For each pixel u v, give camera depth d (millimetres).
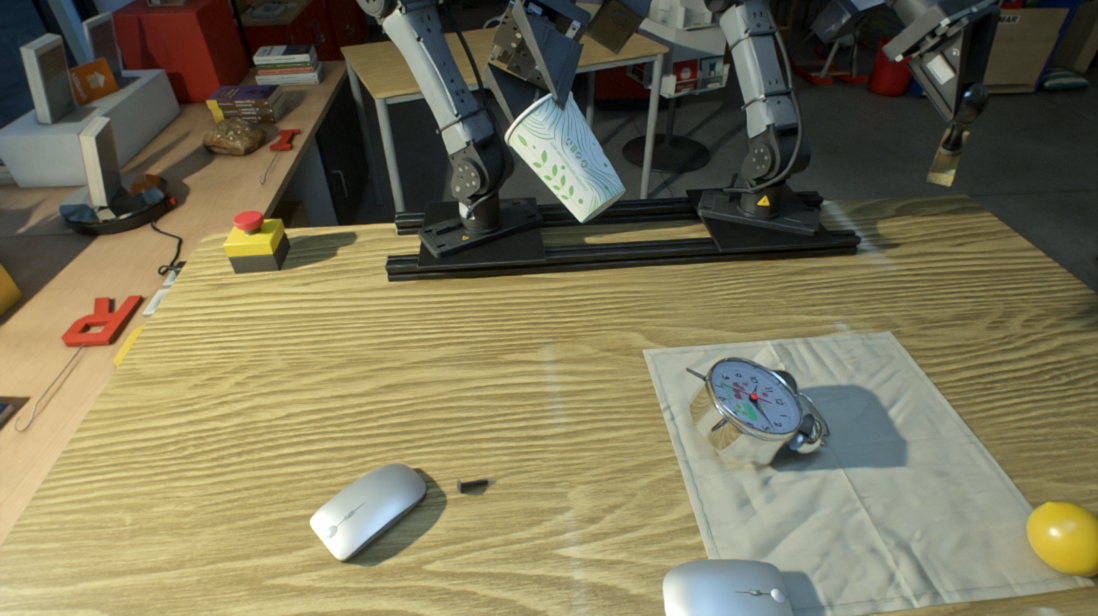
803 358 746
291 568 533
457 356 750
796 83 4150
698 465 620
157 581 523
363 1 757
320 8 3571
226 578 526
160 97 2007
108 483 602
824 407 683
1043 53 3847
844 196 2868
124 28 2025
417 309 823
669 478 609
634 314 815
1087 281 2329
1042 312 819
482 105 3804
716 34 2755
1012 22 3697
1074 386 709
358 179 2655
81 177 1682
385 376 722
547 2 546
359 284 868
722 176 3030
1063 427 660
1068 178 3027
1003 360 744
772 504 584
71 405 1048
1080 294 851
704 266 904
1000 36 3747
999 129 3525
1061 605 507
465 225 891
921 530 562
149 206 1514
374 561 539
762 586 500
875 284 869
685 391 702
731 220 939
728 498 590
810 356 749
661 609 506
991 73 3901
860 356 749
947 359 746
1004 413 676
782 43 854
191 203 1618
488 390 704
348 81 2575
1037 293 853
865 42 4779
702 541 555
